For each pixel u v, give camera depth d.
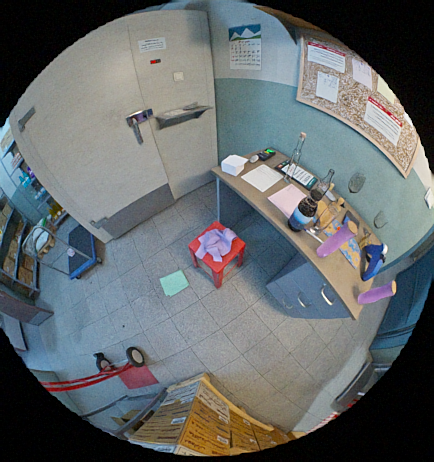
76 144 0.560
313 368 0.562
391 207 0.279
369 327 0.543
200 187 1.751
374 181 0.342
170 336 0.902
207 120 1.113
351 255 0.407
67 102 0.292
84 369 0.540
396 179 0.194
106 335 0.857
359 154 0.360
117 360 0.723
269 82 0.504
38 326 0.622
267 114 0.710
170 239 1.384
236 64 0.526
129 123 0.707
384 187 0.291
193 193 1.702
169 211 1.578
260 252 1.243
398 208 0.230
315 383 0.437
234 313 0.984
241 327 0.916
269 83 0.510
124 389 0.527
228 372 0.706
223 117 1.061
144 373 0.680
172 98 0.785
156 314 1.004
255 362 0.732
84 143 0.601
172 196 1.515
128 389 0.538
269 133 0.811
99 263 1.223
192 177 1.570
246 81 0.610
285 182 0.659
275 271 1.134
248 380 0.639
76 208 0.909
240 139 1.089
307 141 0.610
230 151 1.309
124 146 0.830
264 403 0.448
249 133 0.962
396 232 0.269
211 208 1.554
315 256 0.440
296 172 0.686
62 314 0.886
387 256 0.353
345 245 0.436
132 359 0.641
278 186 0.644
